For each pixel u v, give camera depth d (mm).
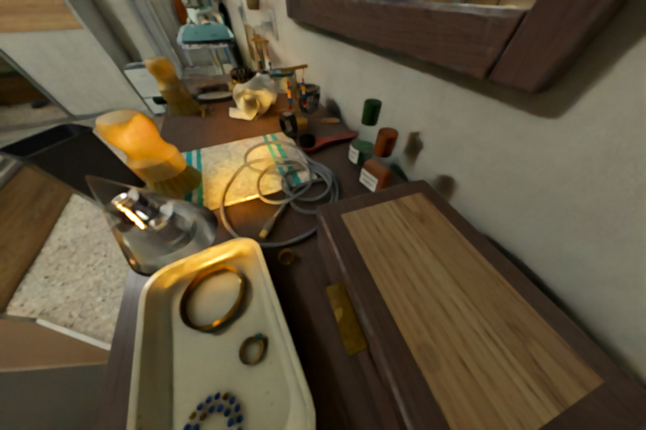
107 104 2163
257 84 460
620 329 160
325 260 206
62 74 1877
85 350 766
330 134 425
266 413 142
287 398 147
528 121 170
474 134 213
